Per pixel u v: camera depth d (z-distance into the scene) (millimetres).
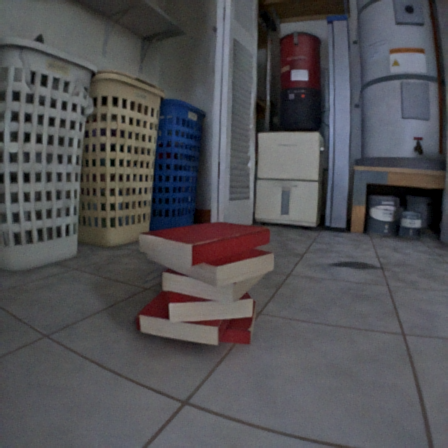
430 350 352
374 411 251
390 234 1366
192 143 1320
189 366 339
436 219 1558
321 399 278
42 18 832
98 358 335
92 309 476
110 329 414
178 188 1322
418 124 1271
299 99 1741
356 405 263
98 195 901
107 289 577
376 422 234
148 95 987
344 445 212
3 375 262
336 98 1345
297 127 1804
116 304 507
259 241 449
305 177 1425
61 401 246
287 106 1798
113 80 837
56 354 328
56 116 662
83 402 251
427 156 1280
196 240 358
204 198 1529
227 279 351
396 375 307
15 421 202
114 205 1001
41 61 581
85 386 277
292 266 806
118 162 914
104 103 1164
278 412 261
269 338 415
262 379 317
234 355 369
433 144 1267
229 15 1124
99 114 847
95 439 206
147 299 542
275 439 225
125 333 407
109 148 879
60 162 850
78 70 695
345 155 1366
